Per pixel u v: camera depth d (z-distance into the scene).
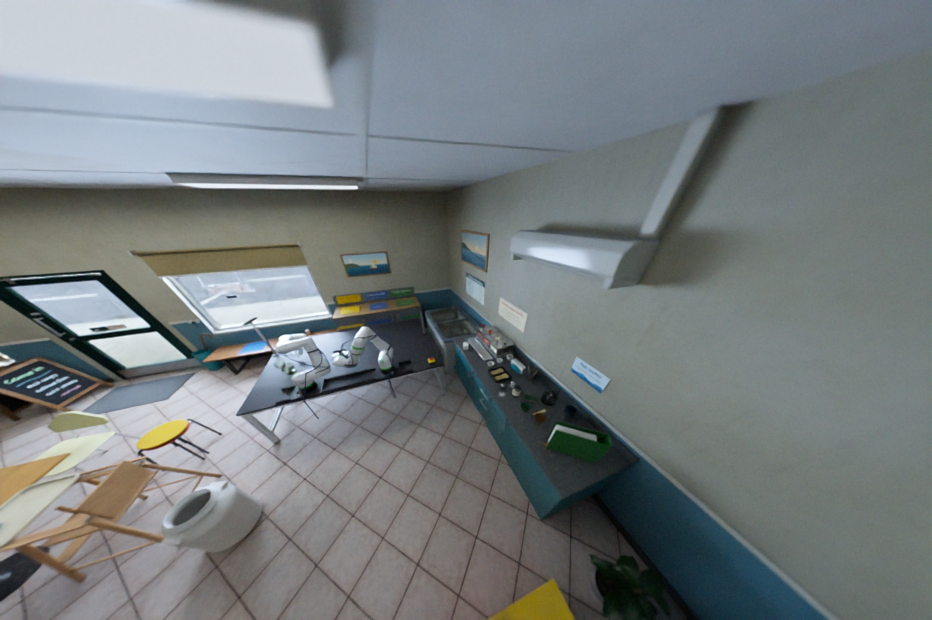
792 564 0.810
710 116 0.700
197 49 0.322
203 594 1.350
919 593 0.598
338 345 2.825
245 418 1.927
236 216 2.570
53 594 1.362
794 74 0.527
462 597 1.320
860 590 0.685
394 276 3.635
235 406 2.691
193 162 1.227
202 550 1.427
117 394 2.910
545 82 0.537
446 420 2.450
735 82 0.555
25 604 1.329
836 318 0.614
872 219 0.539
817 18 0.370
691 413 0.994
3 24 0.275
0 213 2.024
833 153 0.564
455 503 1.748
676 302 0.947
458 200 2.834
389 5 0.330
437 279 3.934
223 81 0.399
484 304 2.858
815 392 0.675
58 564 1.304
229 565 1.461
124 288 2.608
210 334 3.090
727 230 0.763
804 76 0.536
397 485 1.872
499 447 2.058
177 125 0.728
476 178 2.023
